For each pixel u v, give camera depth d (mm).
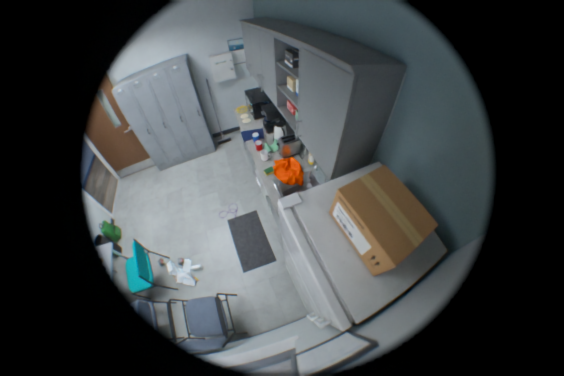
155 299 1740
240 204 2721
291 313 1784
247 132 2345
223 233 2426
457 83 483
